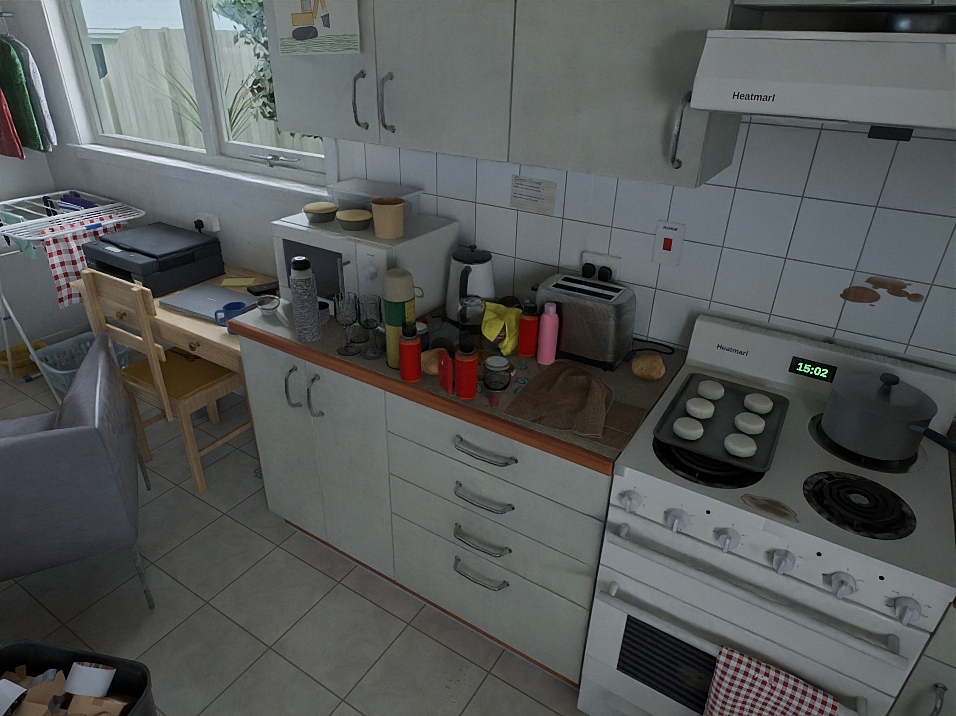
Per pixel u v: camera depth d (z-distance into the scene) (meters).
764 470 1.227
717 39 1.001
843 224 1.424
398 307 1.539
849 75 0.908
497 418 1.433
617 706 1.553
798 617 1.126
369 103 1.623
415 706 1.741
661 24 1.179
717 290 1.641
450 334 1.801
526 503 1.514
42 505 1.679
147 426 2.643
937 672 1.109
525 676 1.828
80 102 3.032
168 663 1.843
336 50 1.586
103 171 3.079
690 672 1.402
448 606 1.872
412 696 1.767
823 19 1.304
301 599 2.058
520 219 1.883
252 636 1.930
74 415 1.753
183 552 2.230
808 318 1.545
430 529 1.769
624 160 1.318
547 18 1.290
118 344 3.350
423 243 1.798
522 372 1.626
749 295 1.601
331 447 1.881
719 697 1.274
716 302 1.655
